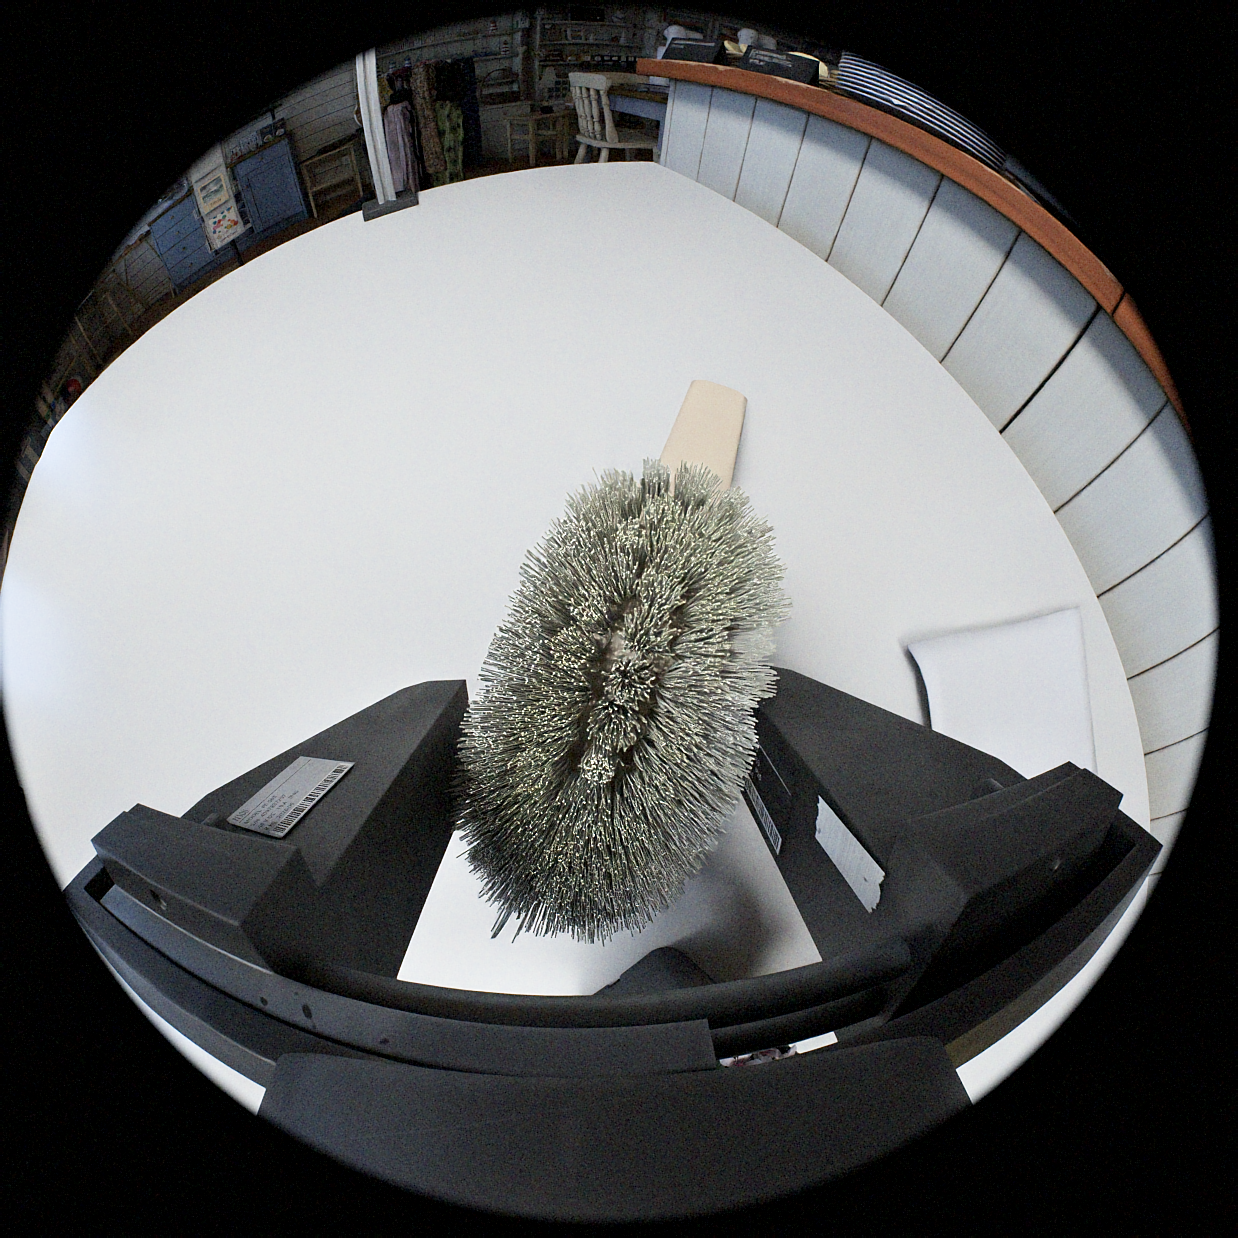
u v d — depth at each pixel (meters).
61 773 0.110
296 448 0.190
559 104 1.945
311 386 0.207
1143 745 0.212
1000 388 0.296
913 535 0.188
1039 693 0.161
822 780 0.058
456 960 0.118
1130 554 0.212
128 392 0.223
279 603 0.160
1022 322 0.231
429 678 0.154
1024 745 0.151
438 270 0.255
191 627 0.153
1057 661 0.165
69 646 0.139
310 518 0.175
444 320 0.229
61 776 0.109
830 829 0.053
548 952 0.122
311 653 0.154
